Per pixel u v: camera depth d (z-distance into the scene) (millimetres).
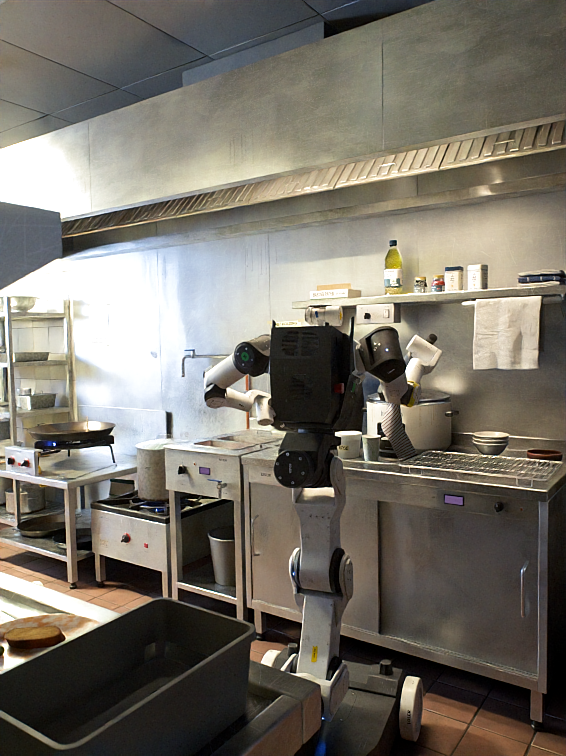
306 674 1922
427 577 2361
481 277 2634
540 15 1730
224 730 821
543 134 2295
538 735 2143
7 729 654
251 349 2024
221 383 2190
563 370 2682
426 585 2366
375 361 1906
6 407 4685
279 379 1888
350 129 2086
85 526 4095
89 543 3669
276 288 3516
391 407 2559
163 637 955
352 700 2082
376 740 1873
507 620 2198
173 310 3988
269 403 2416
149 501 3440
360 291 3096
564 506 2304
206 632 908
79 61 2872
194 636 922
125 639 903
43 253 532
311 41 2580
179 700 735
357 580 2513
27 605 1228
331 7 2447
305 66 2170
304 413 1870
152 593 3430
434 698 2376
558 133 2257
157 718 706
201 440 3244
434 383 3018
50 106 3408
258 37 2679
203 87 2439
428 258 2995
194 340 3900
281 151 2250
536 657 2149
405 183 3037
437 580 2339
